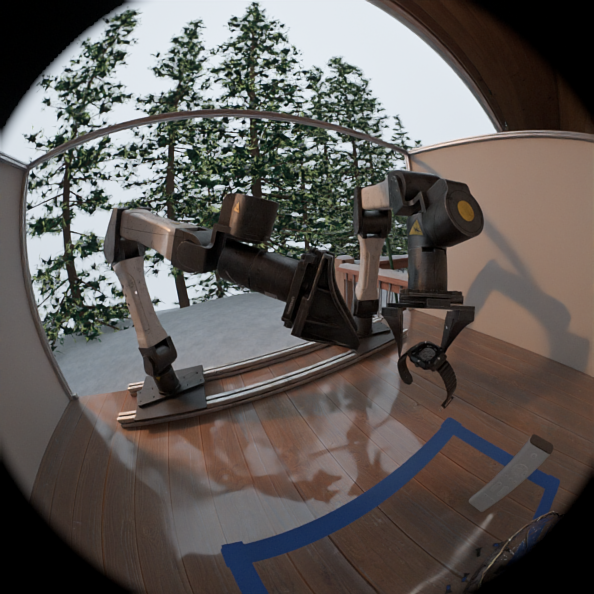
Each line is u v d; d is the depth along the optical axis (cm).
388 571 7.5
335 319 24.2
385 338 64.4
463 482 17.5
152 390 41.4
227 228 24.0
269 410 43.4
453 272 71.7
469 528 8.9
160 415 34.7
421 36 43.1
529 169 29.8
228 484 24.3
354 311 64.7
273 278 24.4
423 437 30.1
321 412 42.0
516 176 35.6
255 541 14.3
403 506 17.7
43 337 26.7
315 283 21.7
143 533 9.8
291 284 24.1
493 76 41.1
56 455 13.0
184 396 42.1
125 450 25.4
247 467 28.3
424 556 7.9
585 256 18.5
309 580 8.0
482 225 15.5
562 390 20.3
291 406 44.5
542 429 16.4
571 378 20.7
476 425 27.7
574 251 22.5
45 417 17.8
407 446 29.2
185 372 52.0
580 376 18.2
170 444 30.8
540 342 37.8
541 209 31.1
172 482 22.1
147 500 16.6
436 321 78.8
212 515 17.7
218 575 7.3
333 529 16.4
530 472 6.7
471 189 54.3
